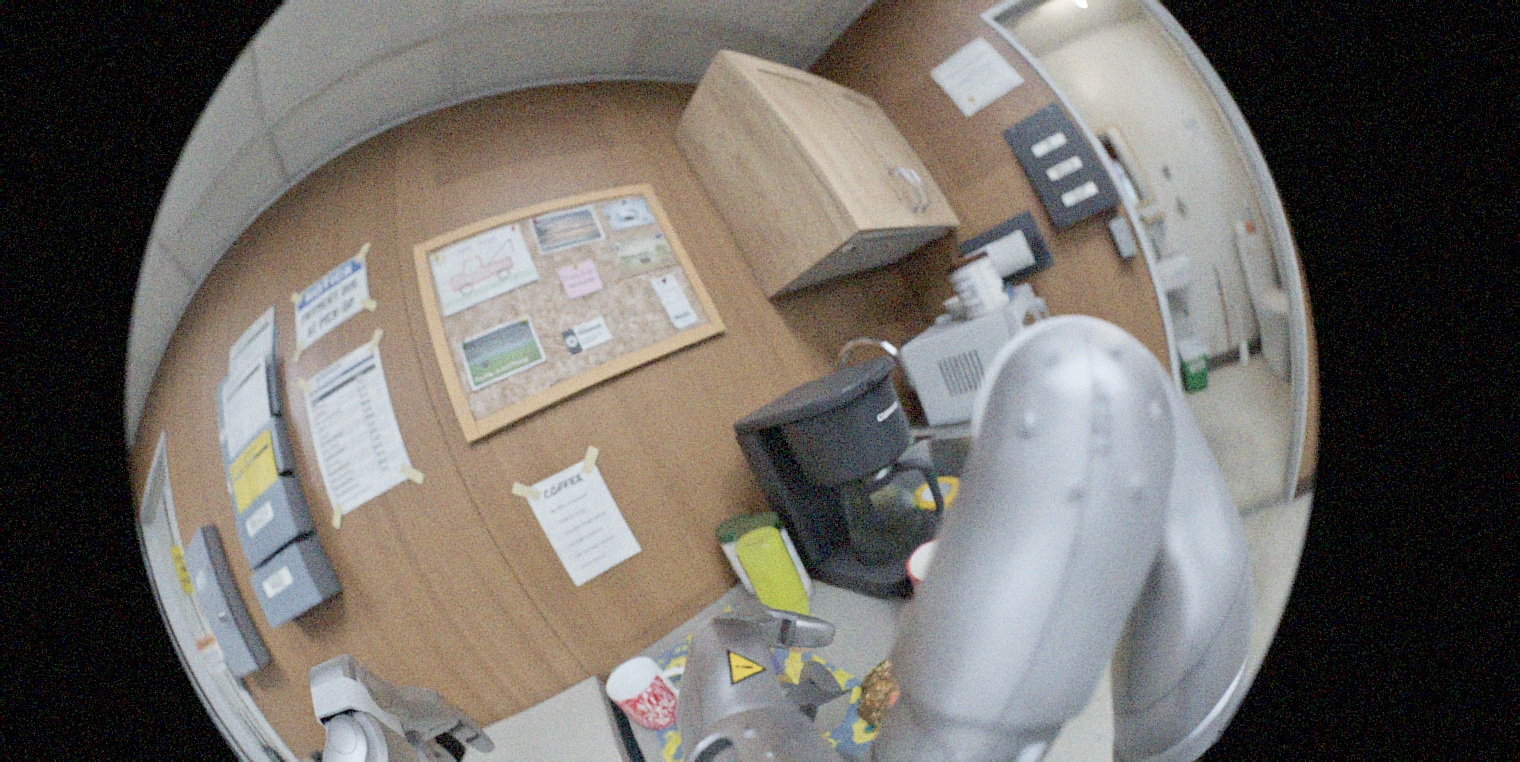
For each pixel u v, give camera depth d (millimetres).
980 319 669
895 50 692
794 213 659
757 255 807
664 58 778
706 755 94
